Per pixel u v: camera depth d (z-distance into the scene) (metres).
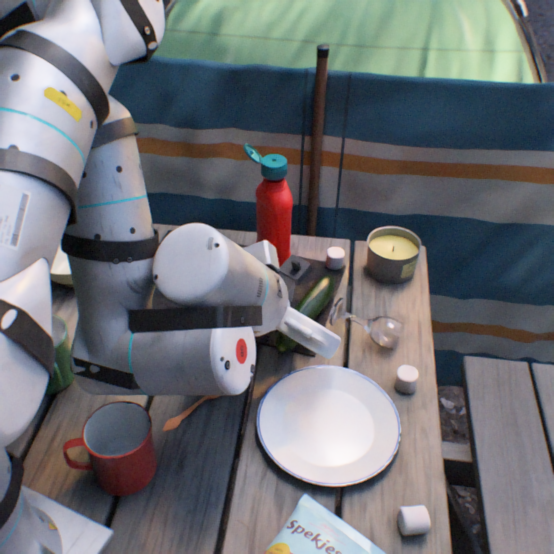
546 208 1.419
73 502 0.831
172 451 0.887
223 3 1.946
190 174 1.473
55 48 0.585
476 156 1.355
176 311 0.737
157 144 1.435
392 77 1.264
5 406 0.480
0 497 0.630
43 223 0.539
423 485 0.856
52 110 0.566
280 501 0.835
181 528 0.807
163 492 0.842
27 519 0.699
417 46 1.926
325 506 0.831
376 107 1.312
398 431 0.898
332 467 0.869
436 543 0.799
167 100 1.367
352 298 1.122
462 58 1.920
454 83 1.259
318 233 1.541
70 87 0.584
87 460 0.876
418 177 1.404
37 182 0.540
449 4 1.902
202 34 1.962
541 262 1.517
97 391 0.797
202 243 0.734
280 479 0.858
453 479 1.311
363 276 1.164
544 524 1.132
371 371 0.998
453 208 1.457
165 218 1.570
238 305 0.777
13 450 0.887
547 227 1.456
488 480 1.191
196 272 0.726
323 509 0.819
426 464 0.879
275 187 1.062
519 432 1.270
